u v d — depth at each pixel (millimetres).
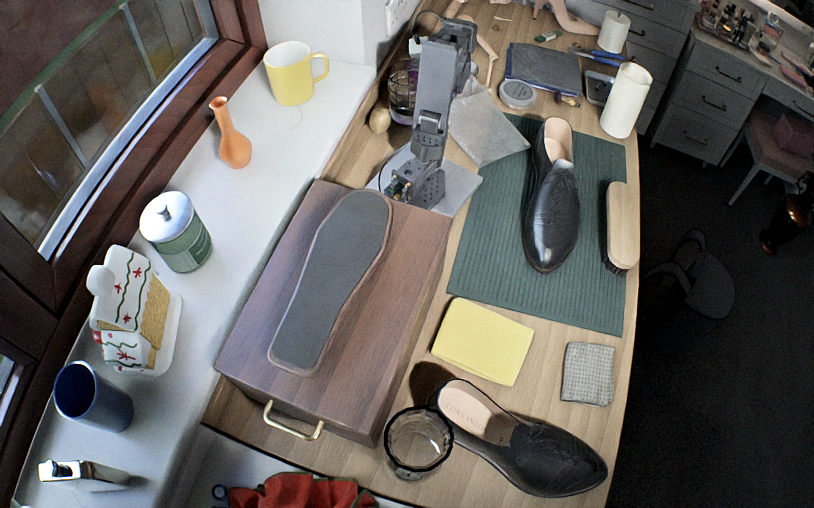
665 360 1522
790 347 1473
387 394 508
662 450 1338
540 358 660
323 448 602
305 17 810
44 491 446
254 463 589
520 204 805
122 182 625
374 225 565
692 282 1308
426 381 650
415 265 587
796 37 1443
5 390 454
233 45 796
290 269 589
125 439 501
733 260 1735
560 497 546
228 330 586
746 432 1313
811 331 1495
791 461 1193
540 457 525
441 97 682
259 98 826
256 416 626
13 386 459
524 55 1031
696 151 1908
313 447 602
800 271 1675
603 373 630
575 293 710
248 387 541
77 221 559
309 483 553
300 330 496
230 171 731
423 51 643
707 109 1693
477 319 680
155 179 687
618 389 624
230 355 529
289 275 585
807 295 1599
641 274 1725
